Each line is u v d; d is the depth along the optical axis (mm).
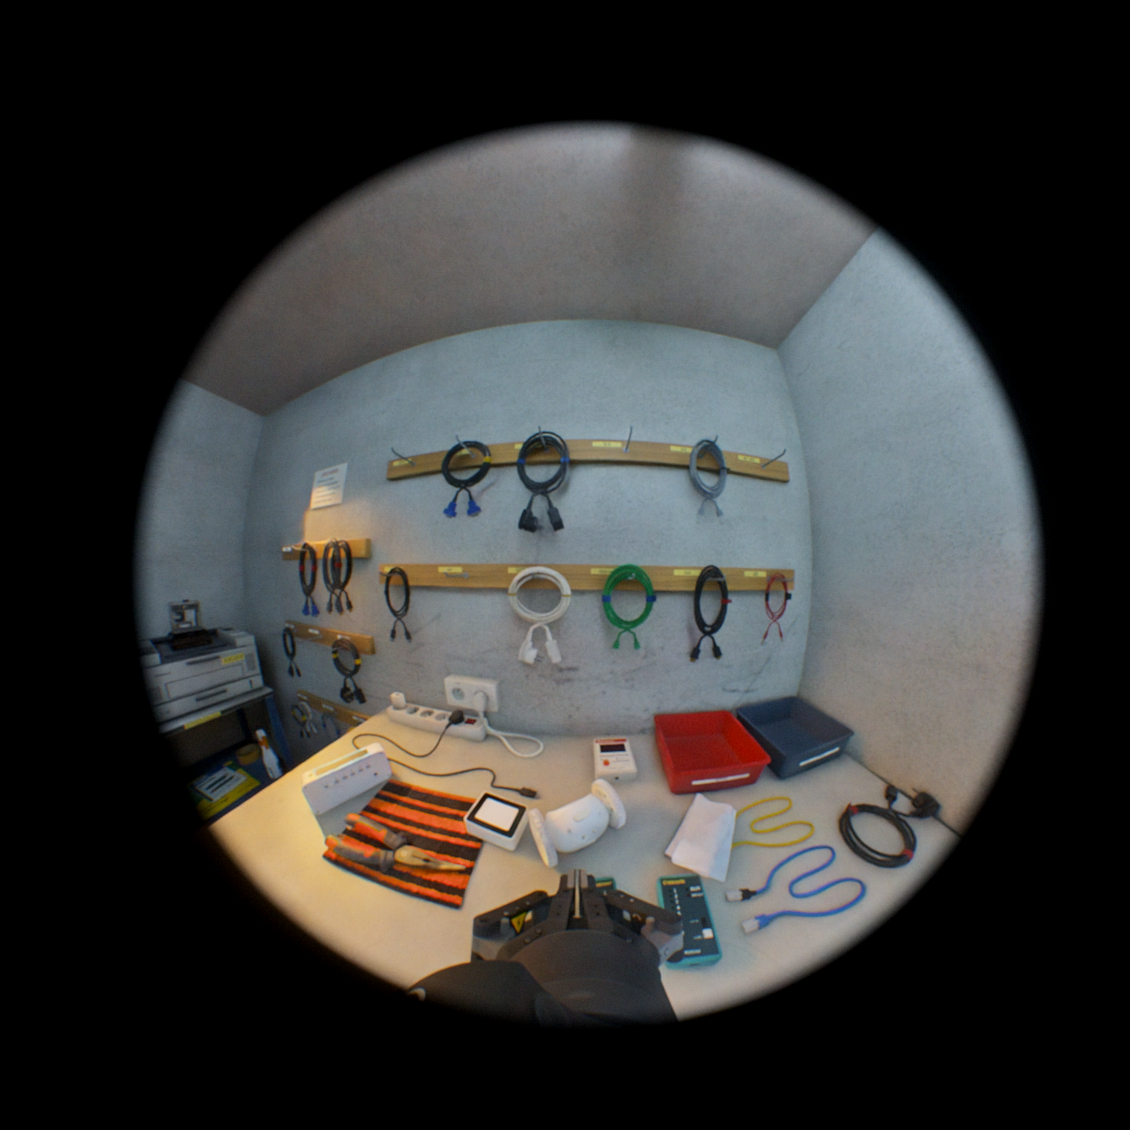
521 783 368
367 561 541
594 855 230
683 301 425
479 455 509
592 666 540
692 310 449
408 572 518
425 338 504
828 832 181
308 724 563
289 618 552
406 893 129
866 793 212
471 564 515
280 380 416
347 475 536
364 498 537
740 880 162
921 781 155
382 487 536
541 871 201
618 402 523
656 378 520
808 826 205
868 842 135
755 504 525
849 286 205
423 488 535
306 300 230
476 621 541
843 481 400
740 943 88
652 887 176
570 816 246
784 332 435
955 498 163
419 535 538
